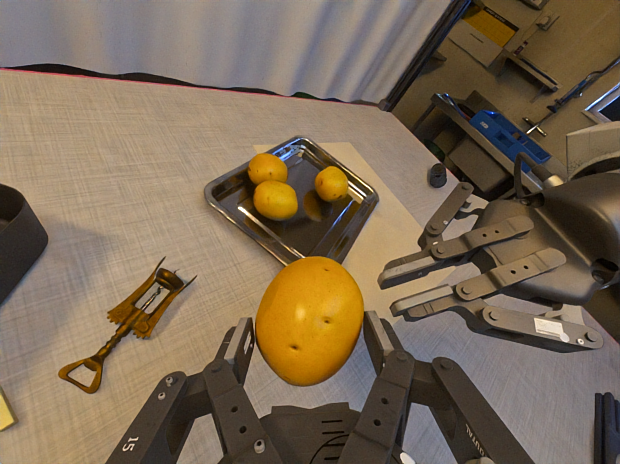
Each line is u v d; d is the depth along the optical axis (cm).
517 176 23.1
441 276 59.5
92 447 22.8
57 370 24.7
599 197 15.0
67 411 23.4
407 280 18.1
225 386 10.7
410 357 11.7
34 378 23.7
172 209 40.2
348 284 15.2
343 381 36.0
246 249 41.8
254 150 57.7
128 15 47.5
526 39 177.8
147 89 54.2
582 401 55.8
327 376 14.2
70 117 42.0
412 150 99.8
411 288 52.7
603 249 14.6
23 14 40.1
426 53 95.9
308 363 13.3
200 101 59.7
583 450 47.6
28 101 40.4
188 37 54.8
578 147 20.2
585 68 164.1
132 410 25.3
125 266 32.6
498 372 49.9
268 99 74.3
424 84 239.6
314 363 13.4
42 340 25.4
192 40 55.4
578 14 160.5
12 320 25.3
